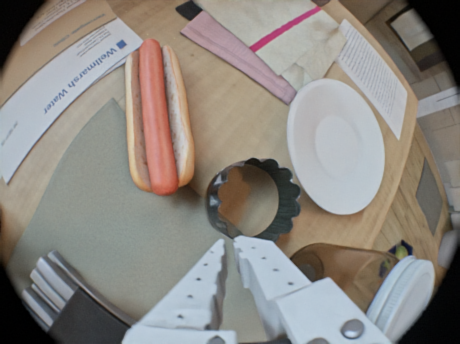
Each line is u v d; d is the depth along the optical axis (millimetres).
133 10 184
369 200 200
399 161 247
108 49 172
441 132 1144
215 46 195
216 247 97
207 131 188
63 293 113
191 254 172
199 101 190
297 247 195
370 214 222
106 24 174
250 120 198
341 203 192
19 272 123
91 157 160
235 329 171
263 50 198
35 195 145
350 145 215
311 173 190
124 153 168
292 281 64
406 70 1103
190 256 171
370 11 971
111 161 165
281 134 204
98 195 160
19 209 137
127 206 165
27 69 145
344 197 196
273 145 200
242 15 197
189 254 171
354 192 201
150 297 159
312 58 215
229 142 191
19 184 140
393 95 262
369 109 215
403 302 63
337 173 206
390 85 264
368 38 269
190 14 193
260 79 201
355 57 248
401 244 1187
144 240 164
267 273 72
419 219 1279
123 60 176
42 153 151
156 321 52
